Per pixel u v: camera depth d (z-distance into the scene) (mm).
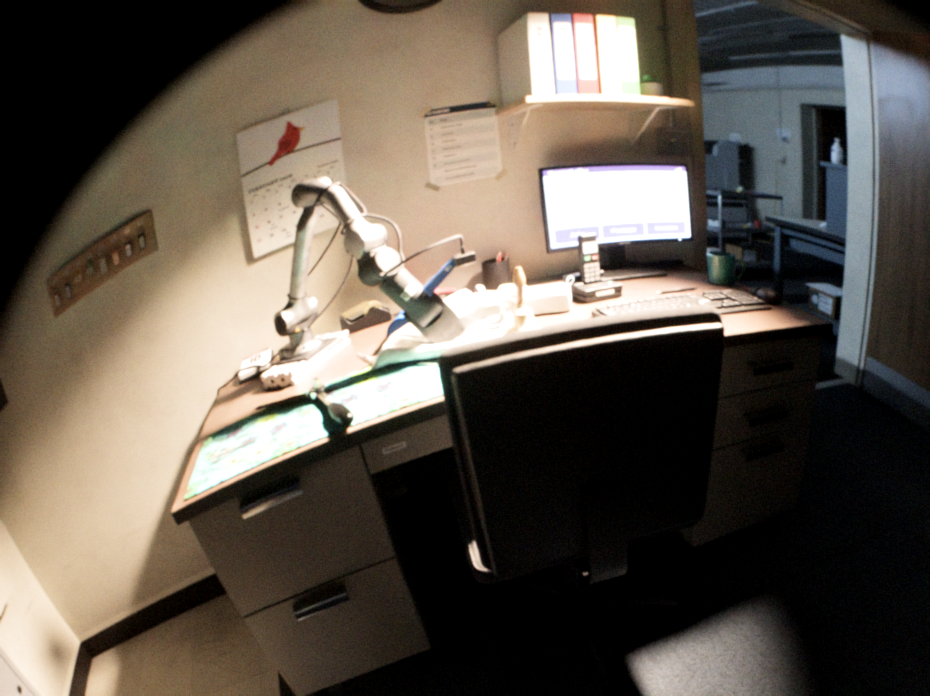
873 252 2003
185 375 1165
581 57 857
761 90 4334
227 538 865
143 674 1392
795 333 1144
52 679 1096
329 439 847
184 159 725
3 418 758
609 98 971
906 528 1712
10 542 960
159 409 1171
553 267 1538
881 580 1544
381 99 917
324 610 1079
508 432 753
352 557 1038
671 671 1372
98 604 1360
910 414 2236
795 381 1274
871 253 2018
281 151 884
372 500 984
